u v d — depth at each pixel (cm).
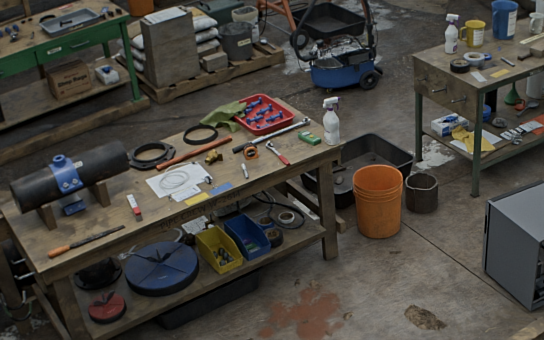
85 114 646.4
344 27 730.3
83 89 613.8
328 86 647.7
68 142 611.0
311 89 664.6
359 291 467.6
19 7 871.2
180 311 439.0
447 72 501.6
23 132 628.1
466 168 566.6
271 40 747.8
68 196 401.8
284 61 707.4
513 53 524.0
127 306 421.0
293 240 462.5
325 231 469.9
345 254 494.0
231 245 447.4
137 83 681.4
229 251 454.3
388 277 476.8
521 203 445.0
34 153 600.3
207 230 451.2
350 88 664.5
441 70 505.2
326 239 479.8
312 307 457.5
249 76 687.9
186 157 429.1
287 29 767.8
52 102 602.5
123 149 395.1
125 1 856.5
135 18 812.3
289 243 460.5
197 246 459.9
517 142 543.4
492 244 458.9
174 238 466.3
